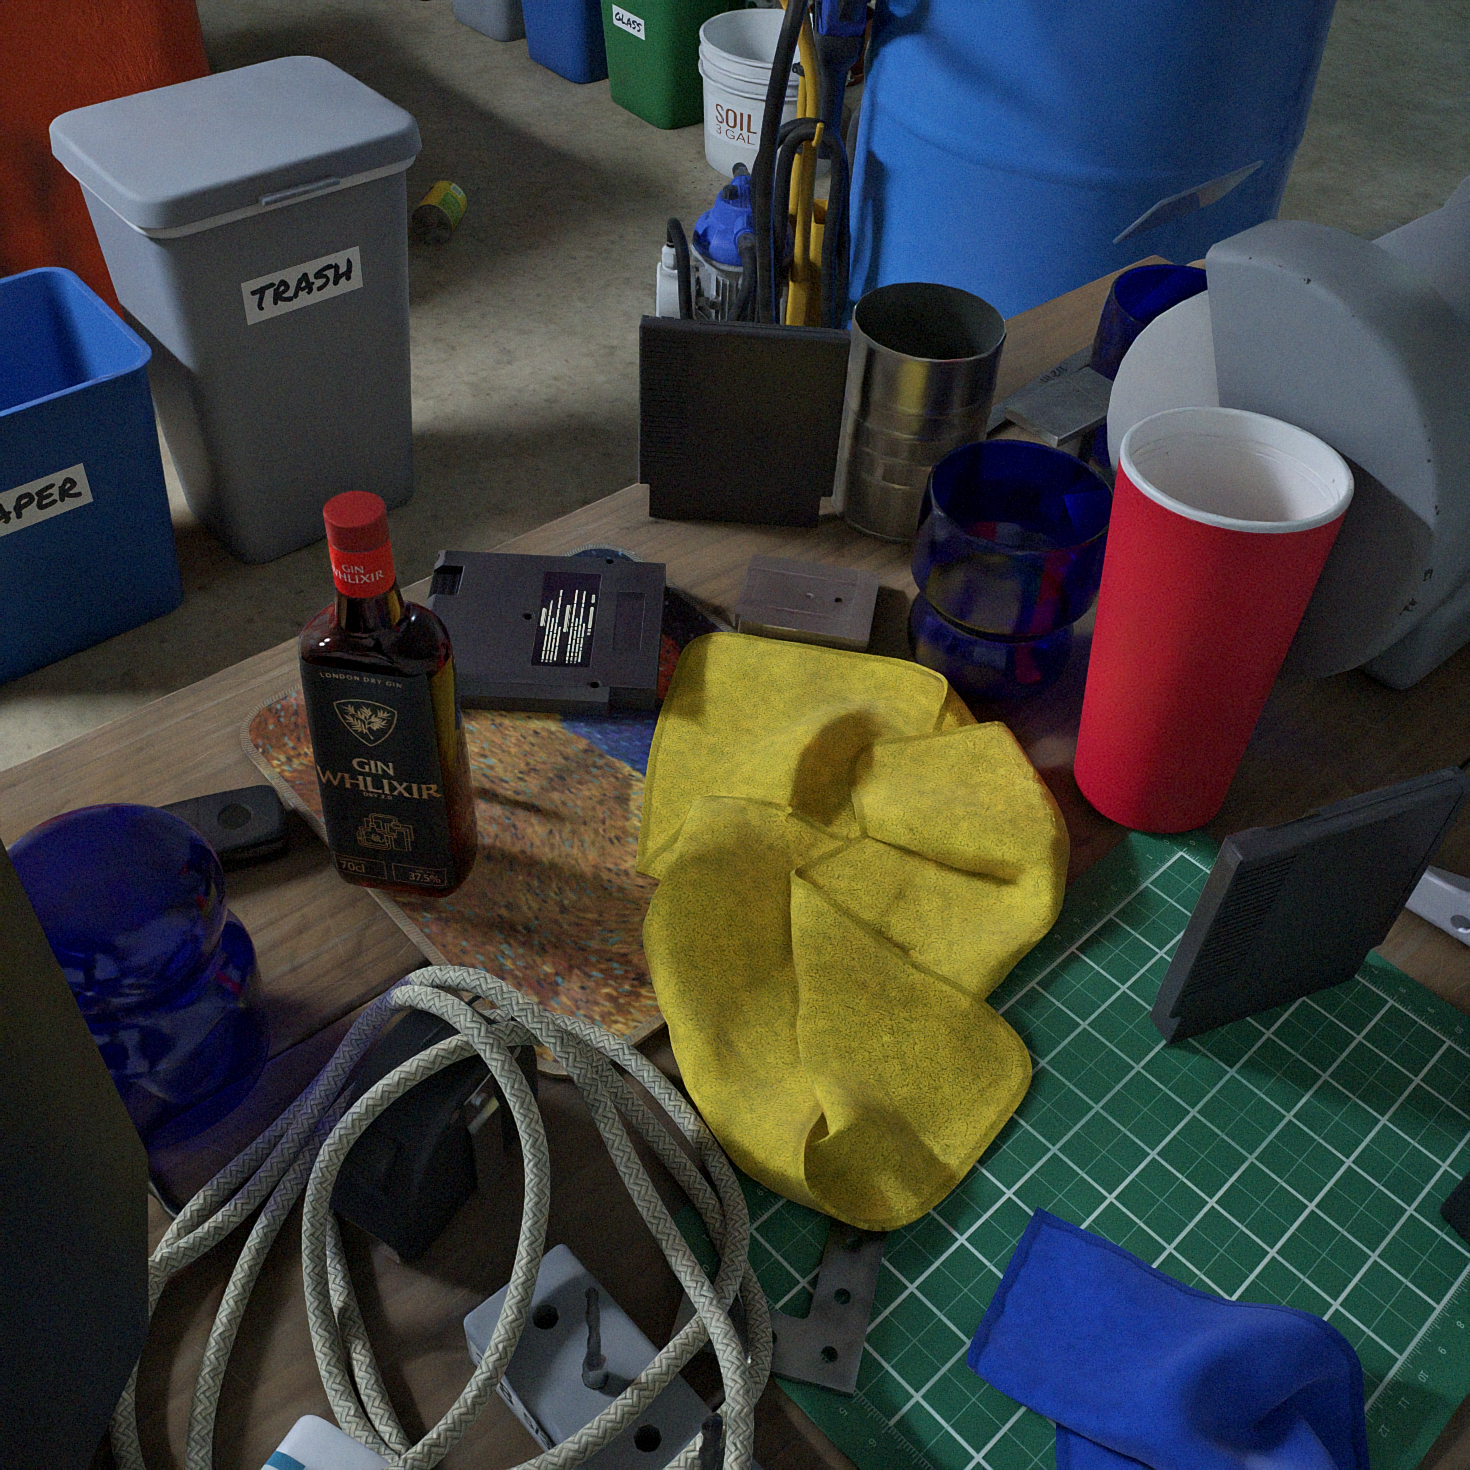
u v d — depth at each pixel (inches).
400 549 82.20
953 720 26.08
